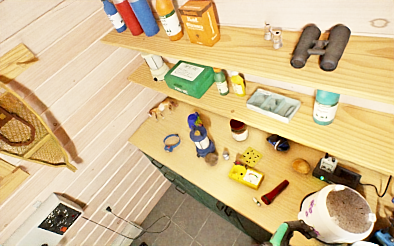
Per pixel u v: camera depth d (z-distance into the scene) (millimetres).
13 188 1231
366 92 544
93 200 1680
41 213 1332
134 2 992
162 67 1328
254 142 1353
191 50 920
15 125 1156
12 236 1295
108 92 1488
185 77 1171
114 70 1470
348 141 785
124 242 2001
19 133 1184
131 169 1870
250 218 1097
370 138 767
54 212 1357
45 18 1107
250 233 1626
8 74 1052
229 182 1246
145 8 1023
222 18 944
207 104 1125
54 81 1226
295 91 1002
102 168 1648
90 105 1424
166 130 1653
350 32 636
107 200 1782
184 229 2038
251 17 855
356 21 652
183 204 2191
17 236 1283
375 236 840
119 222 1967
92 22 1275
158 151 1552
